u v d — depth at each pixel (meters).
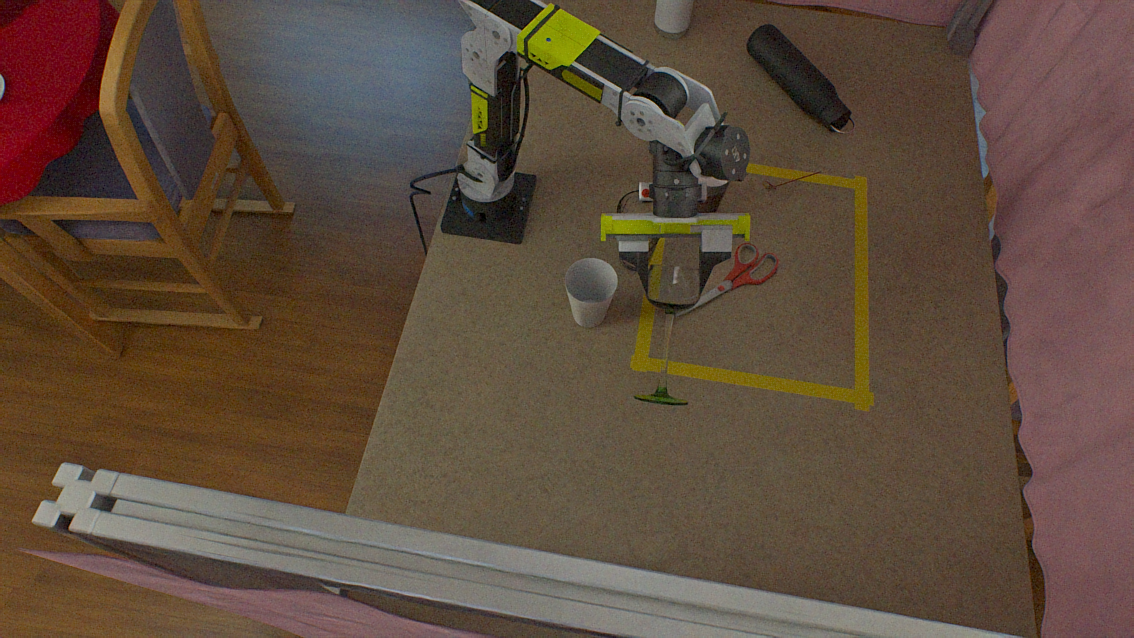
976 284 1.269
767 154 1.398
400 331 2.179
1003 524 1.073
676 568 1.038
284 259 2.292
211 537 0.467
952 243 1.308
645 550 1.049
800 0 1.591
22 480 1.953
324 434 2.026
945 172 1.385
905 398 1.166
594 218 1.321
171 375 2.102
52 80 1.615
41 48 1.662
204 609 1.808
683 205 0.919
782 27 1.566
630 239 0.953
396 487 1.086
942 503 1.087
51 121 1.563
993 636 0.446
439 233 1.301
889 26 1.574
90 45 1.668
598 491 1.088
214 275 1.950
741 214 0.941
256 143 2.511
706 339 1.210
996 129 1.391
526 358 1.189
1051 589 1.017
